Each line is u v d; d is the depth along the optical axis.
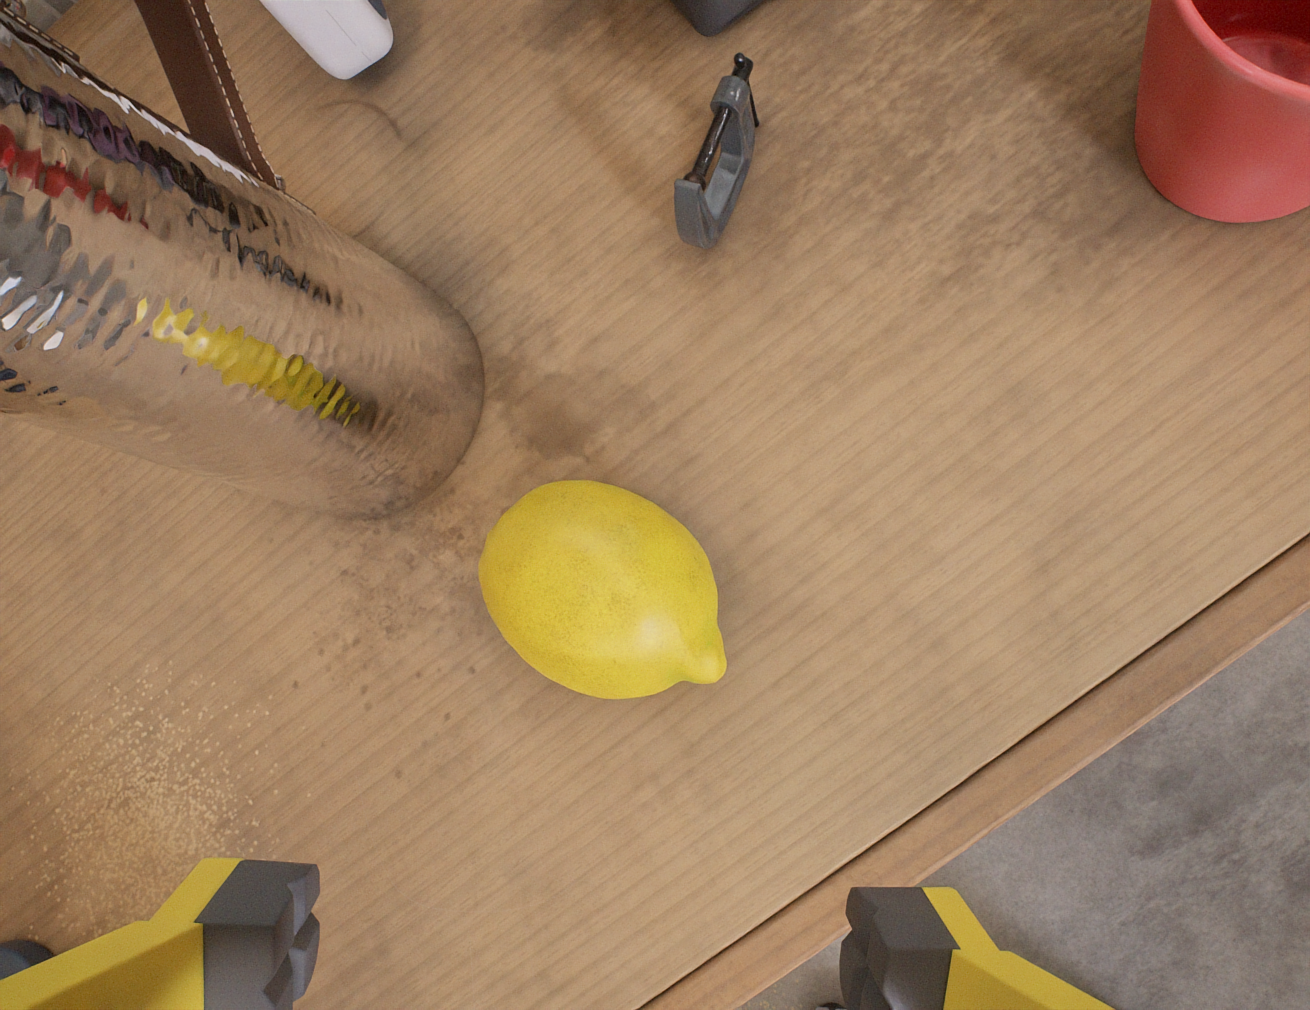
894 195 0.369
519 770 0.369
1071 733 0.319
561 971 0.352
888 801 0.331
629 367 0.386
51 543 0.451
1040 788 0.319
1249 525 0.316
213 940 0.104
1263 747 1.060
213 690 0.413
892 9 0.382
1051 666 0.325
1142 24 0.354
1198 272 0.334
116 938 0.099
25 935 0.417
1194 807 1.069
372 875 0.378
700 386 0.377
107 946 0.097
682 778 0.352
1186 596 0.317
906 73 0.376
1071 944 1.078
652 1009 0.341
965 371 0.350
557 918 0.355
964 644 0.334
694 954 0.340
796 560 0.355
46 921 0.416
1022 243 0.352
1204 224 0.336
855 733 0.338
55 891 0.417
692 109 0.399
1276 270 0.327
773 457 0.364
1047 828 1.105
